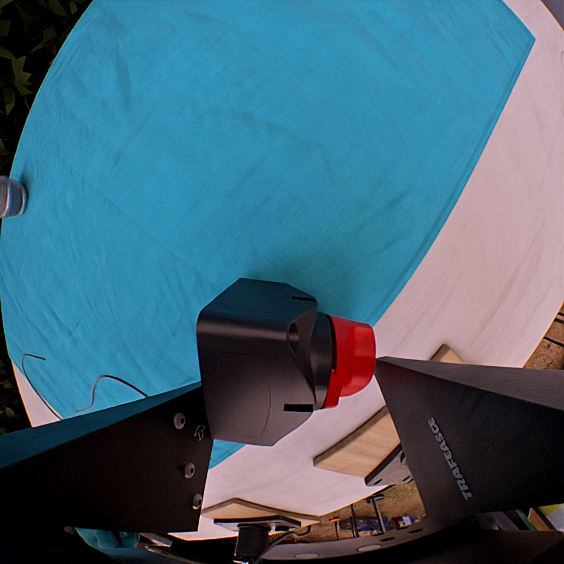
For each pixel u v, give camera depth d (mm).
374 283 122
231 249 120
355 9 69
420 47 75
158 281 126
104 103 91
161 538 559
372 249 118
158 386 150
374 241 117
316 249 119
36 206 111
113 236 119
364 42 79
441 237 114
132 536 160
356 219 114
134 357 143
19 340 160
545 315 125
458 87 82
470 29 61
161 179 110
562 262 109
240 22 76
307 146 104
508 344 134
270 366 60
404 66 82
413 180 106
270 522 201
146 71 86
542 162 88
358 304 126
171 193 112
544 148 83
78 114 91
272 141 104
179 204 114
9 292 139
